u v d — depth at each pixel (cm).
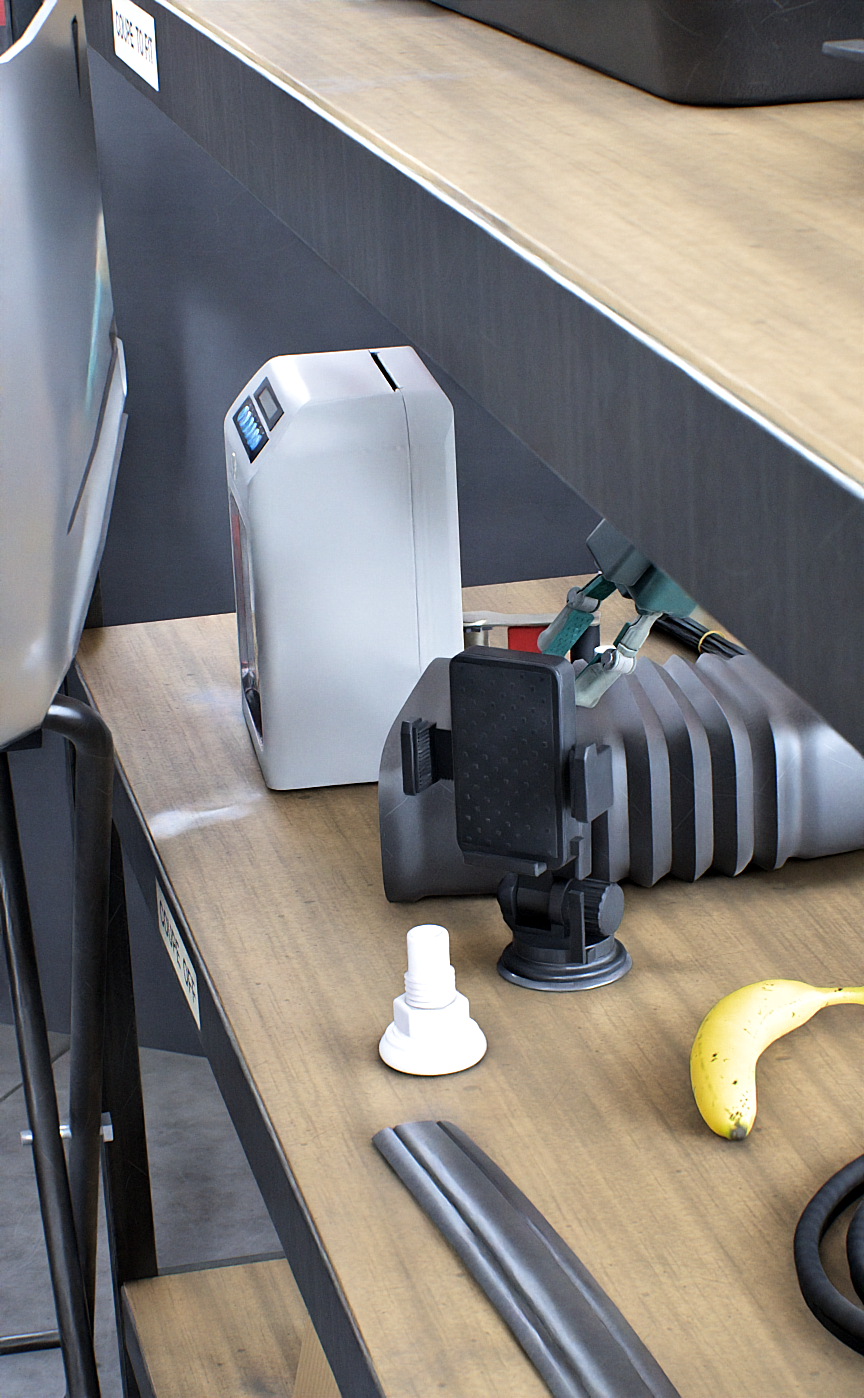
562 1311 142.5
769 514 71.6
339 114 116.2
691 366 76.8
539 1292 144.2
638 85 116.5
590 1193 154.7
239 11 146.7
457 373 100.9
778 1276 146.1
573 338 86.5
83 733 181.4
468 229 97.2
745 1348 140.1
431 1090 166.3
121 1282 262.0
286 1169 159.4
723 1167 156.6
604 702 191.6
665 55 112.1
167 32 154.8
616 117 111.4
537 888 179.1
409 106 115.9
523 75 122.3
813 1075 165.8
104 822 189.7
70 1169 228.2
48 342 123.6
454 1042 168.2
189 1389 245.2
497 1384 138.3
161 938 201.5
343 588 205.0
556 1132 161.0
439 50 130.4
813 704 70.1
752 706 189.4
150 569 321.8
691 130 108.0
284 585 204.3
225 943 185.8
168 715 224.6
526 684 169.5
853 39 111.6
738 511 73.8
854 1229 146.6
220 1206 305.9
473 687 171.2
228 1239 299.6
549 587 249.4
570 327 86.7
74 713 180.5
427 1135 159.6
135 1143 258.6
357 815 204.5
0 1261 297.2
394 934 186.0
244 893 192.9
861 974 177.6
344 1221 153.1
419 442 202.8
